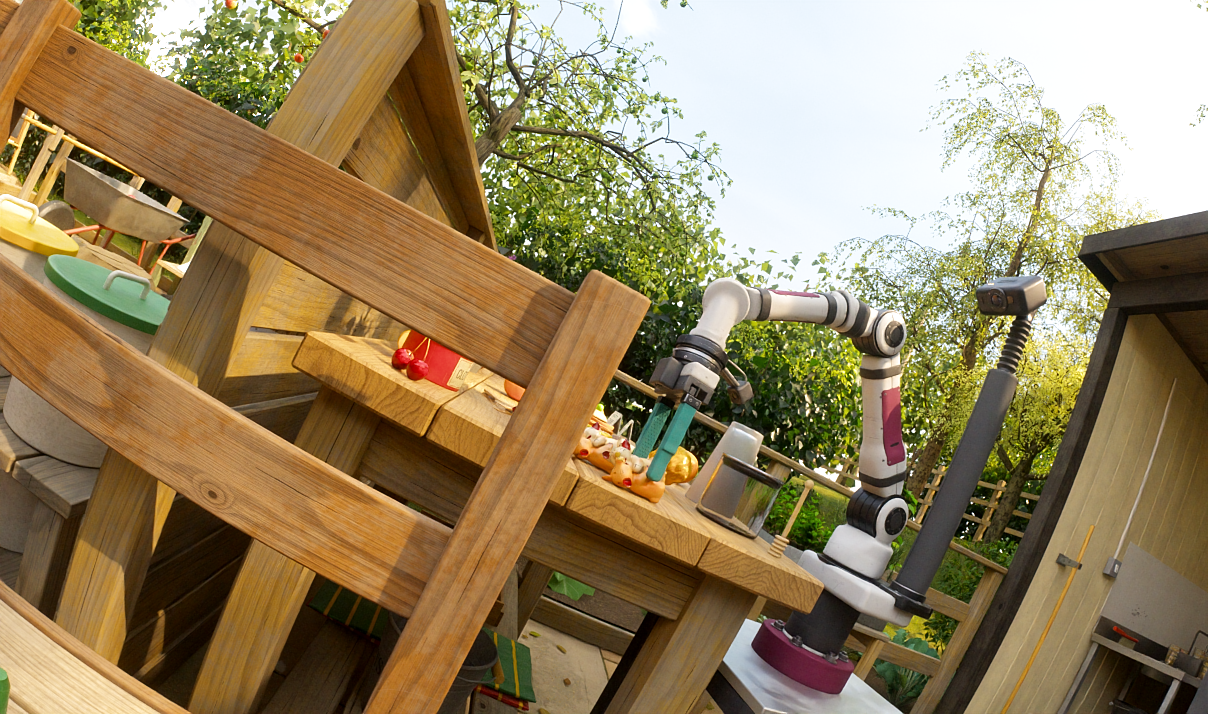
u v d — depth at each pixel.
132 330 0.684
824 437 7.658
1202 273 2.120
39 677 0.359
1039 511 2.500
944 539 0.832
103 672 0.447
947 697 2.408
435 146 1.102
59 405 0.451
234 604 0.634
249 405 0.873
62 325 0.453
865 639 2.057
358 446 0.667
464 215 1.693
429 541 0.510
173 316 0.542
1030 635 2.435
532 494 0.508
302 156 0.498
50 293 0.455
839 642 0.877
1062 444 2.555
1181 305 2.211
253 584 0.639
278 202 0.494
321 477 0.496
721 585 0.735
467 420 0.641
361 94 0.592
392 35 0.587
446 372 0.773
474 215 1.670
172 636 0.865
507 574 0.503
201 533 0.843
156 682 0.841
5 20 0.436
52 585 0.608
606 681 1.956
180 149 0.478
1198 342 2.607
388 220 0.511
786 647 0.860
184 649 0.939
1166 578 2.623
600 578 0.730
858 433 18.621
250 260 0.558
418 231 0.515
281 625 0.645
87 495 0.631
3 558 0.744
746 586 0.688
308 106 0.570
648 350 7.131
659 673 0.719
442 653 0.490
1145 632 2.593
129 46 5.340
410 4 0.590
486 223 1.722
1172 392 2.608
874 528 0.900
